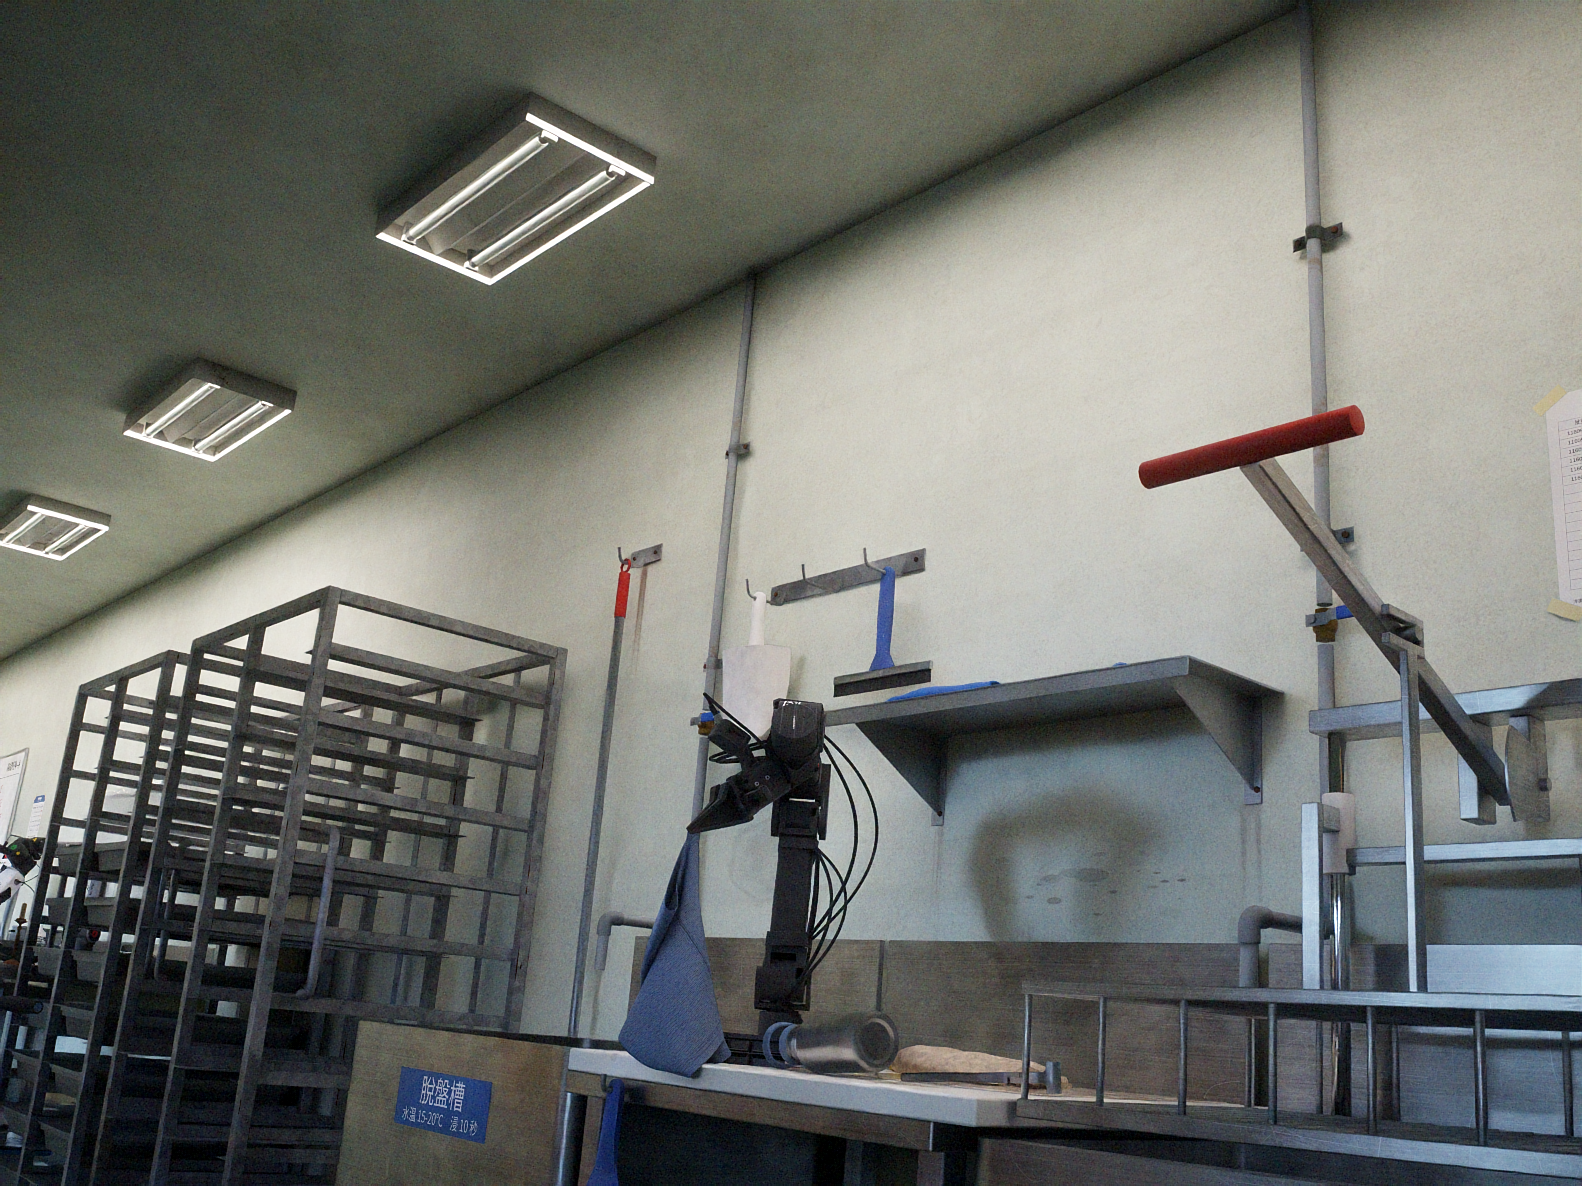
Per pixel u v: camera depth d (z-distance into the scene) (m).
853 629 2.836
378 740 4.319
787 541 3.064
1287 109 2.350
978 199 2.878
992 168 2.869
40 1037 5.970
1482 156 2.060
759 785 1.984
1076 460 2.509
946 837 2.515
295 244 3.440
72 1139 3.579
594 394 3.853
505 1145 2.130
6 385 4.423
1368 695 1.991
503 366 4.013
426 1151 2.292
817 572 2.963
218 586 5.809
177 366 4.185
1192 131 2.495
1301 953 1.902
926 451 2.806
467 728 3.802
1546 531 1.858
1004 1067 1.879
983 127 2.784
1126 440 2.435
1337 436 1.371
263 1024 2.921
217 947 4.710
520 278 3.519
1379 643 1.585
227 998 3.282
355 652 3.218
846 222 3.156
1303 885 1.780
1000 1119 1.497
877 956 2.480
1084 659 2.385
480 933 3.523
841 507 2.958
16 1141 5.163
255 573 5.511
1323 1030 1.851
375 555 4.681
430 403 4.304
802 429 3.123
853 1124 1.596
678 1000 1.850
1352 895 1.934
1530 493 1.887
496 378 4.094
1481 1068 1.168
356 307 3.736
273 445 4.743
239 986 3.976
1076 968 2.166
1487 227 2.027
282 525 5.416
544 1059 2.109
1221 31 2.459
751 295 3.353
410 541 4.502
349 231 3.362
